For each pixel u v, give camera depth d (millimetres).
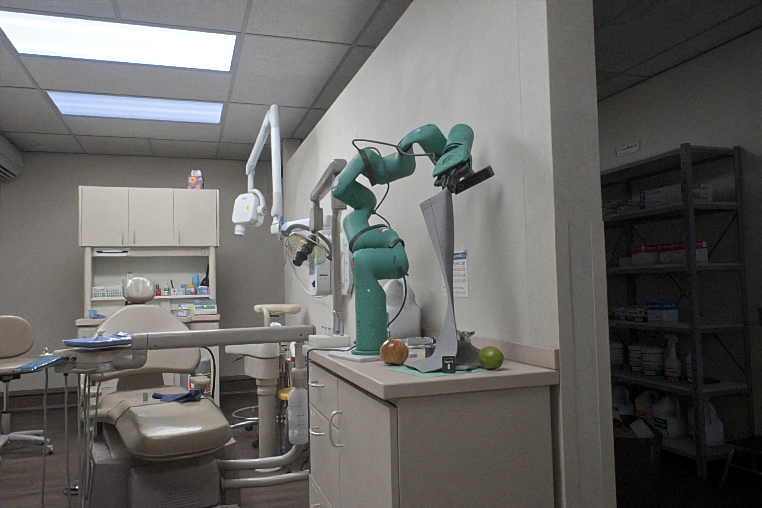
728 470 2983
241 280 6173
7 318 4152
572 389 1423
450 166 1547
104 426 3088
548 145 1457
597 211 1476
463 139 1645
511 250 1627
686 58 3665
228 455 2824
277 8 2875
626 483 2146
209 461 2656
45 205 5644
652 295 3994
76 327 5667
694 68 3651
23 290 5546
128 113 4505
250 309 6185
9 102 4183
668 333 3864
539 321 1500
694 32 3279
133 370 3332
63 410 5402
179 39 3198
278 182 3806
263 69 3673
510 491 1363
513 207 1615
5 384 3964
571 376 1424
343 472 1670
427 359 1511
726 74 3435
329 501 1839
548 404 1407
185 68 3614
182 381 3962
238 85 3951
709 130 3549
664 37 3337
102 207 4731
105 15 2904
